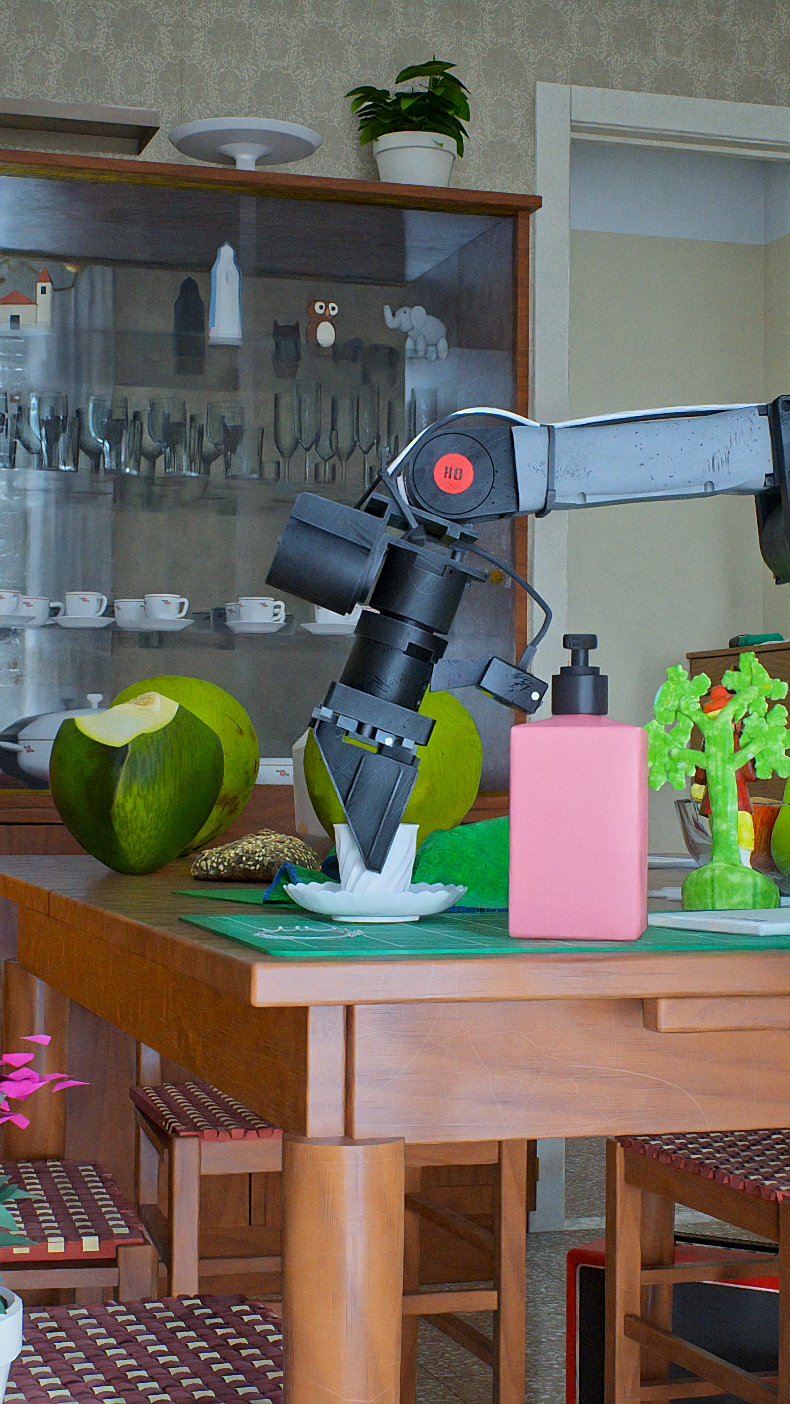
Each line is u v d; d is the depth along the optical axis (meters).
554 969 1.251
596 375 7.108
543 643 4.292
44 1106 2.428
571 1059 1.347
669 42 4.412
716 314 7.235
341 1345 1.279
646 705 7.131
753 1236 4.243
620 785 1.334
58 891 1.848
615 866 1.333
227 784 2.490
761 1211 2.258
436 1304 2.639
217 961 1.277
